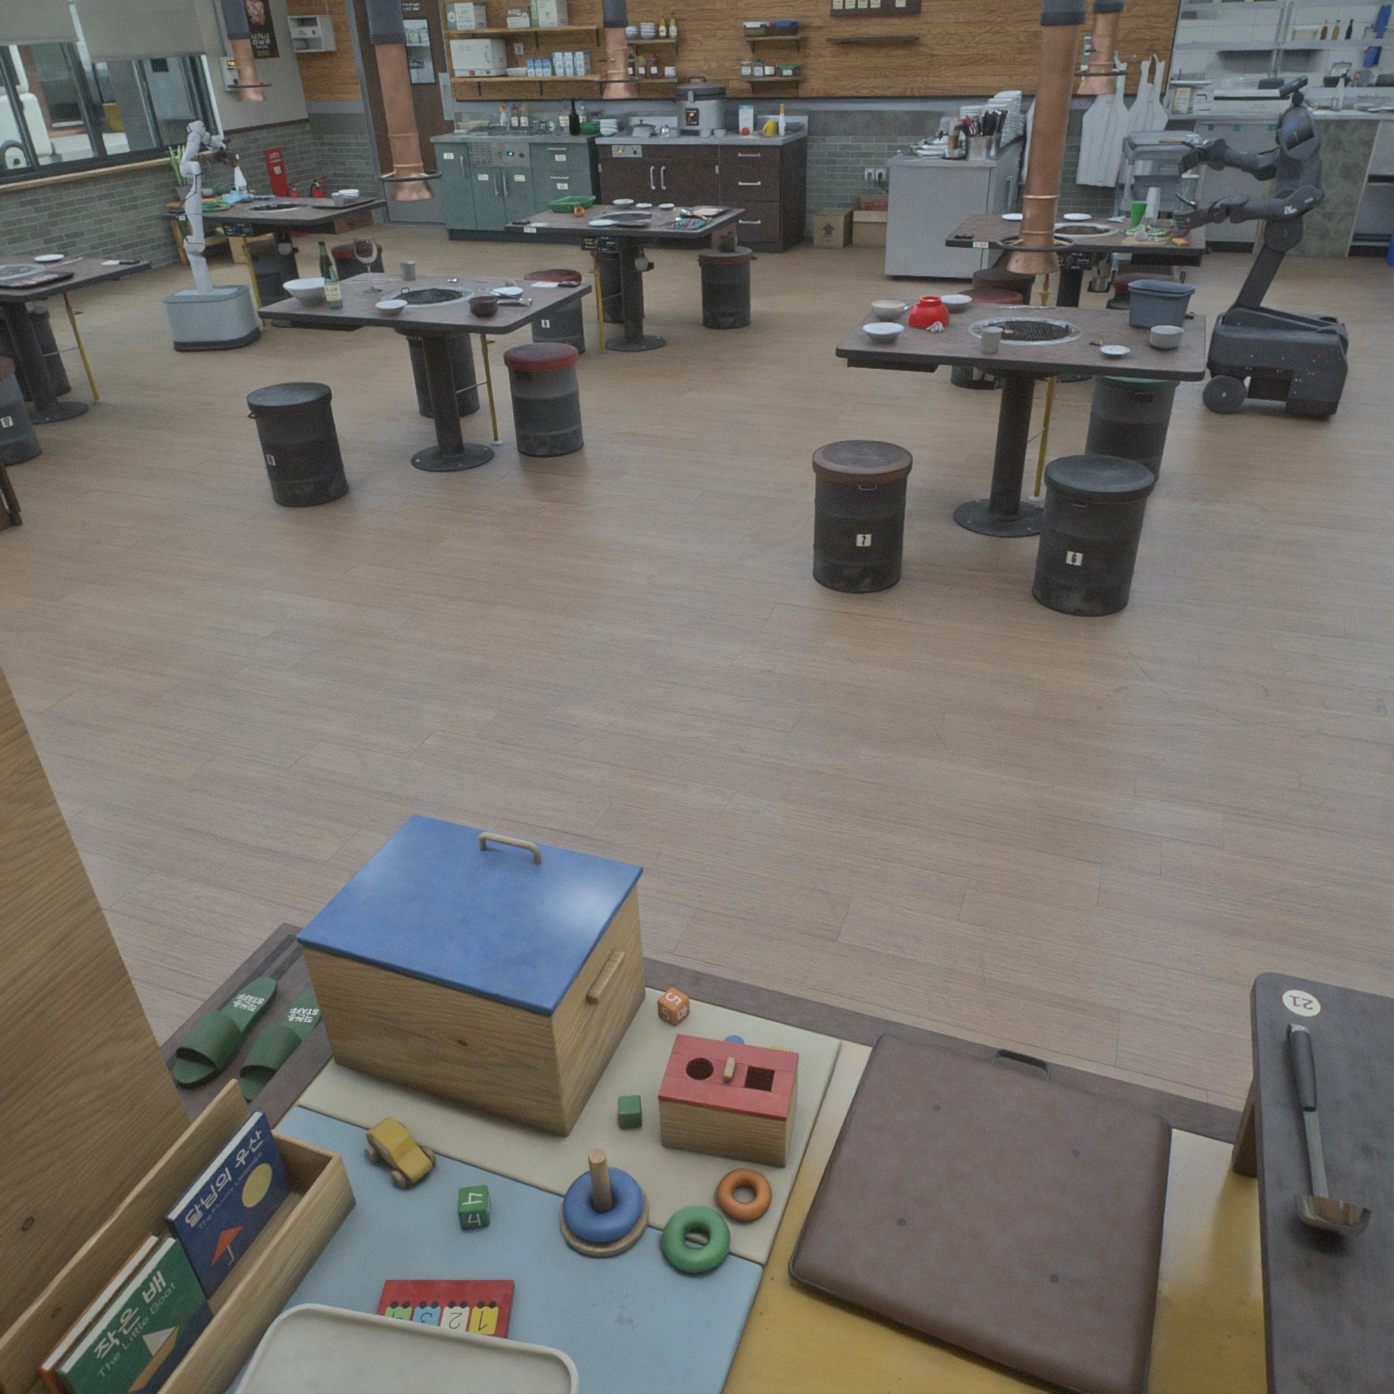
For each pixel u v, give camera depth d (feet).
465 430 18.118
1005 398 13.485
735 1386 4.523
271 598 13.075
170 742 10.522
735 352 21.646
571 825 9.257
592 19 30.710
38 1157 4.596
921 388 19.276
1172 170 28.449
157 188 30.498
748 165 28.996
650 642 11.879
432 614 12.600
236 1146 4.798
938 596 12.574
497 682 11.272
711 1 29.423
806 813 9.293
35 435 17.729
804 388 19.489
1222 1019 7.301
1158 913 8.156
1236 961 7.731
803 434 17.426
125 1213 4.501
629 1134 5.473
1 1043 4.339
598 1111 5.593
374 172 35.442
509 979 5.148
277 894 8.642
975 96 28.345
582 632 12.118
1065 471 11.688
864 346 12.777
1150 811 9.169
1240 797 9.289
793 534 14.169
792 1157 5.335
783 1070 5.311
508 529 14.594
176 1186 4.756
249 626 12.488
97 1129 4.870
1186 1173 5.271
